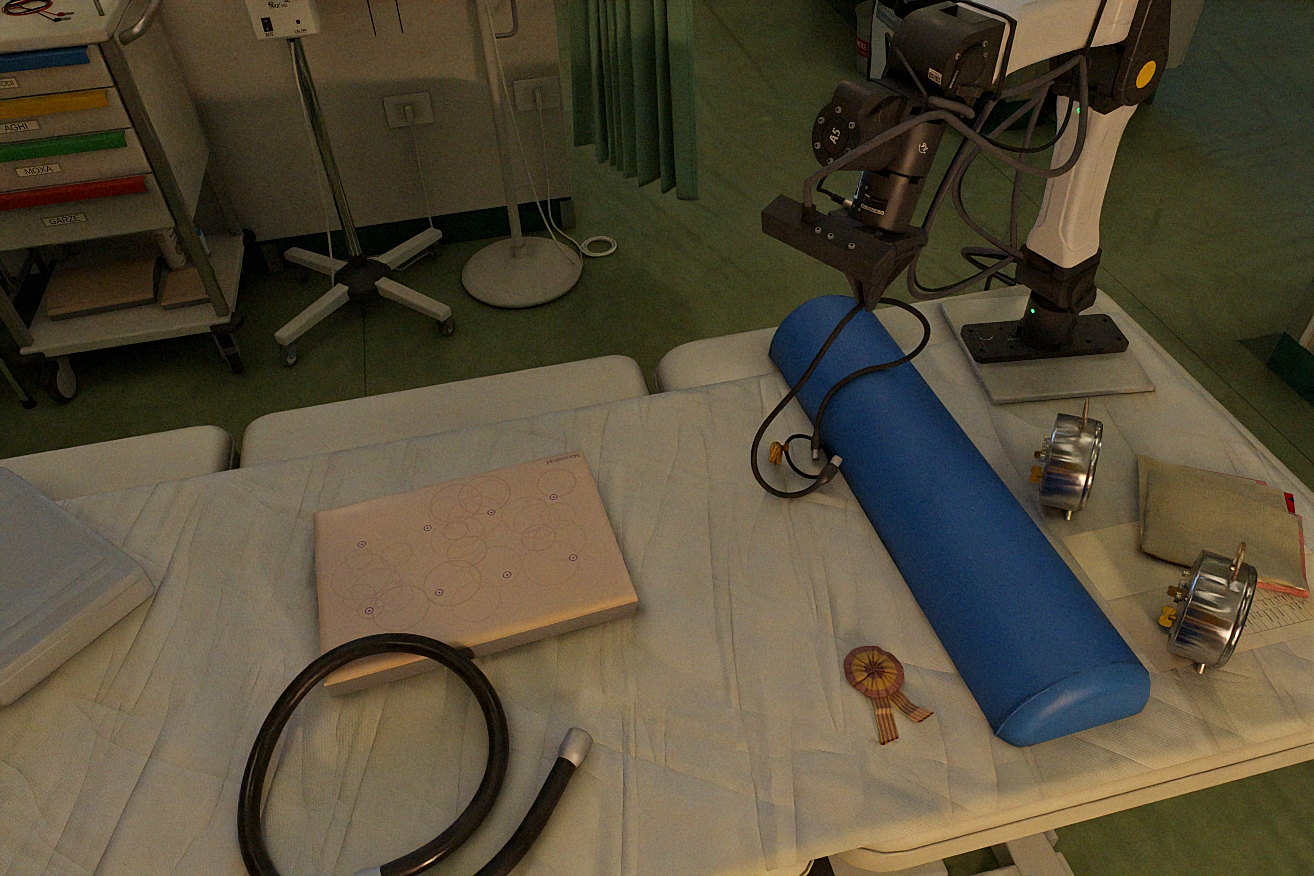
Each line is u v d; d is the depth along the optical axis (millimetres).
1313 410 2132
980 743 820
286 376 2327
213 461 1113
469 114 2502
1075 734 824
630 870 750
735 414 1141
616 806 789
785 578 957
